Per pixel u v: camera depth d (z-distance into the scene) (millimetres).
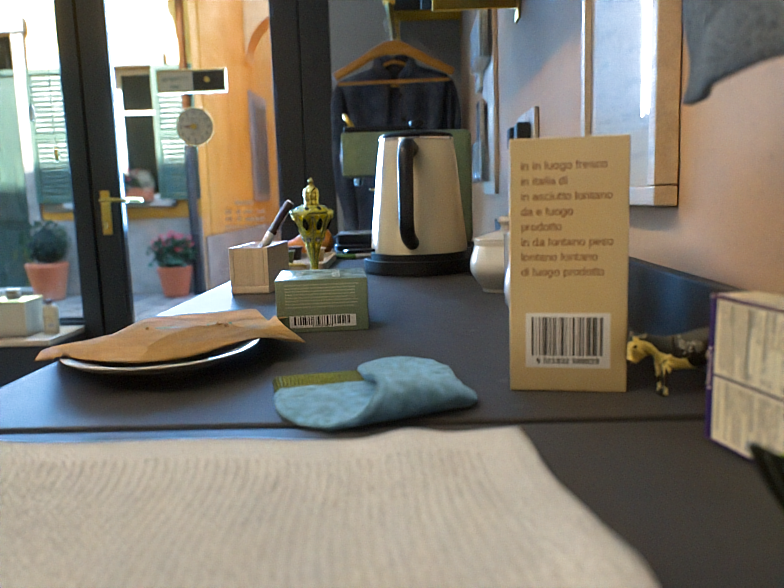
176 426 386
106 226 3157
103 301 3232
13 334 2985
